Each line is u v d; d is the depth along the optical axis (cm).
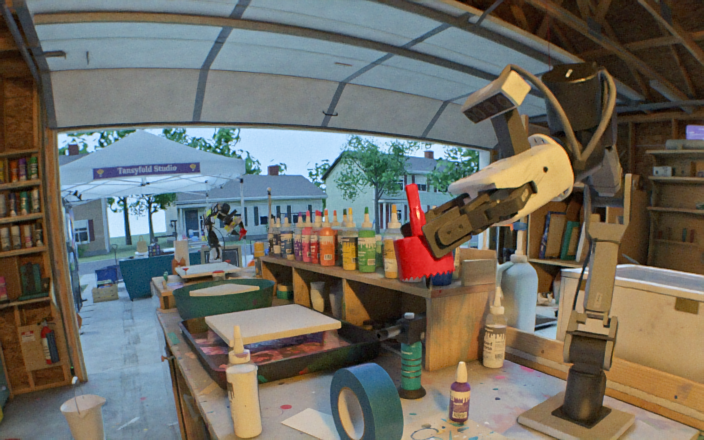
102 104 268.2
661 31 323.8
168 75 271.9
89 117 272.6
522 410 78.4
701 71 348.9
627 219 64.6
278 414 79.2
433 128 435.8
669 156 243.5
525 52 252.4
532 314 114.4
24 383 312.4
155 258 704.9
